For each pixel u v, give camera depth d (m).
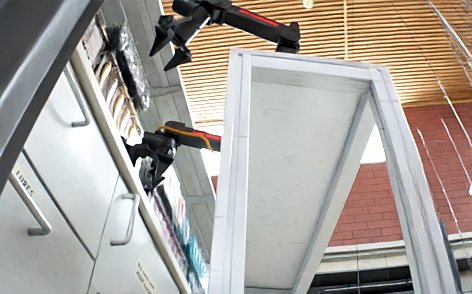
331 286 4.175
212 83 5.734
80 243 0.796
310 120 0.947
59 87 0.768
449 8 4.806
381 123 0.768
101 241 0.885
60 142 0.760
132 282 1.021
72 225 0.776
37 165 0.679
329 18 5.042
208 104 5.971
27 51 0.195
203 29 5.200
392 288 3.804
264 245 1.268
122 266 0.976
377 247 4.341
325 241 1.181
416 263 0.566
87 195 0.846
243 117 0.708
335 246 4.489
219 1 1.302
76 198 0.800
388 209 4.699
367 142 0.932
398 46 5.229
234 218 0.568
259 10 5.002
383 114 0.749
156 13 2.030
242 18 1.297
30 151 0.662
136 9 2.016
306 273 1.297
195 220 3.073
